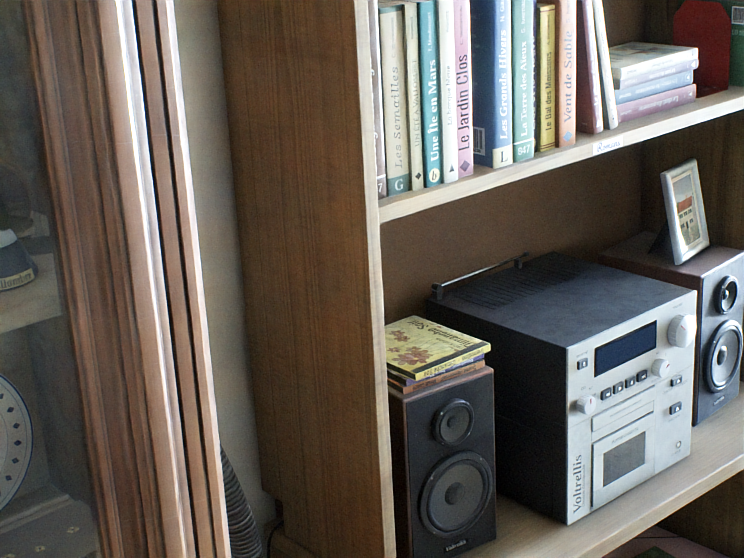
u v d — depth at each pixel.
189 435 1.107
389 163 1.386
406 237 1.738
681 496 1.712
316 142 1.375
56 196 0.974
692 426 1.888
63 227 0.984
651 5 1.965
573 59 1.541
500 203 1.852
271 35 1.386
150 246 1.031
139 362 1.046
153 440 1.071
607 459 1.704
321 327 1.464
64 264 0.992
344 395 1.465
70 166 0.978
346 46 1.292
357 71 1.290
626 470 1.741
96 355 1.034
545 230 1.936
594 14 1.563
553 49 1.520
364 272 1.372
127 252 1.012
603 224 2.031
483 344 1.531
